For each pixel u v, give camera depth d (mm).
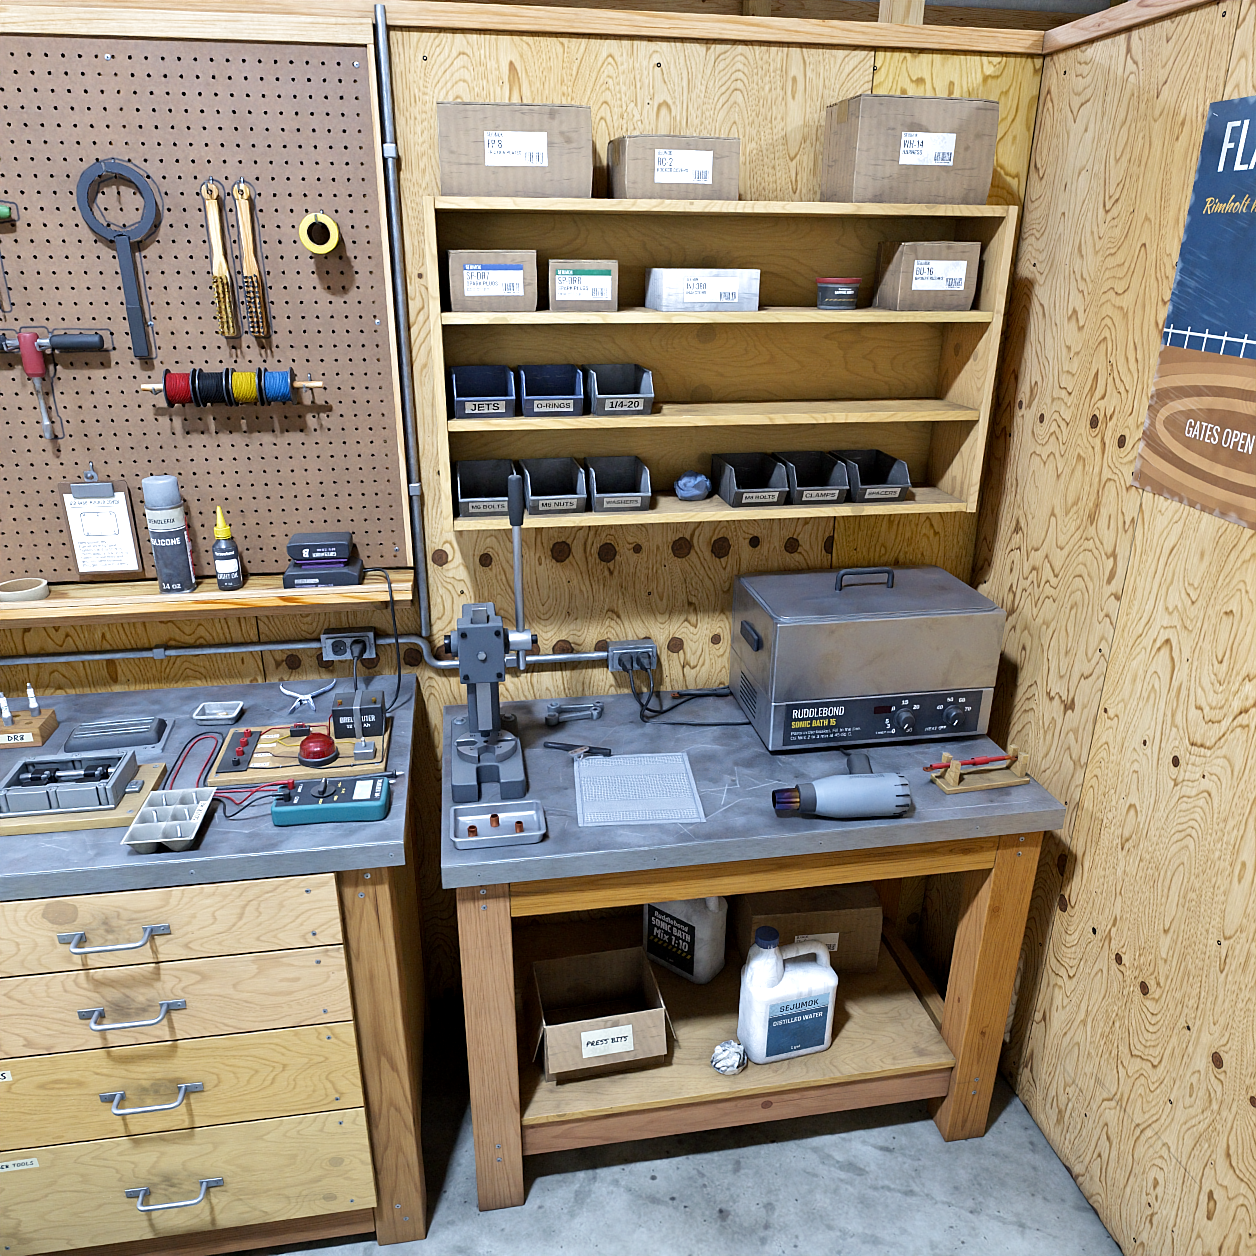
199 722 1809
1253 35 1342
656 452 1954
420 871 2235
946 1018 1981
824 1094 1931
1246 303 1382
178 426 1774
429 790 2162
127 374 1727
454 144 1542
